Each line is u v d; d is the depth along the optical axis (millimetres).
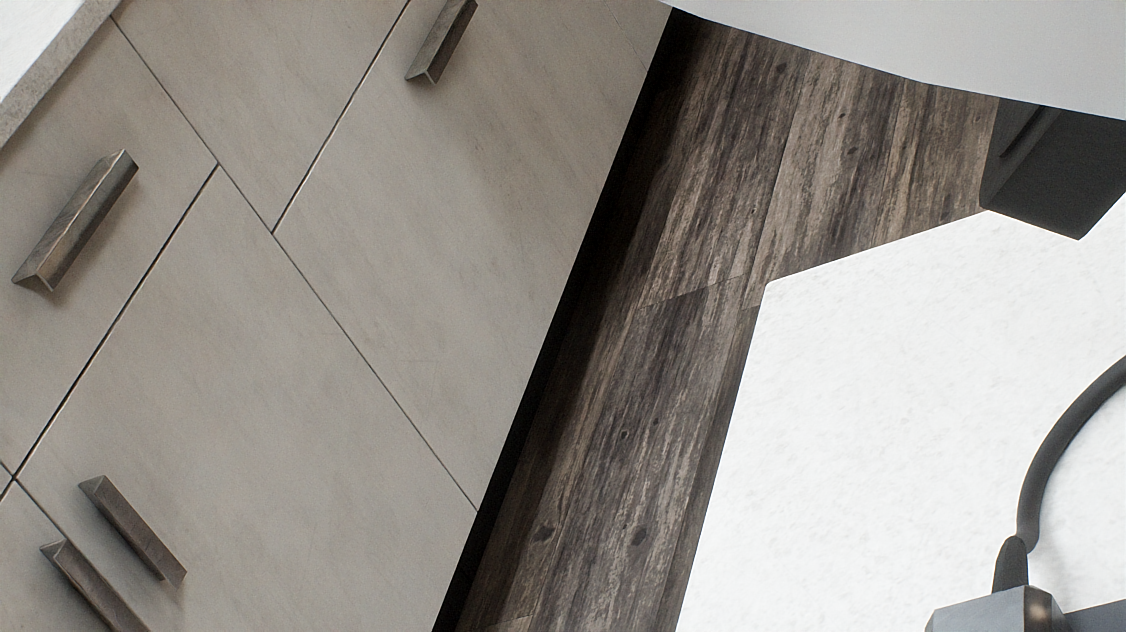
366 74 2455
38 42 1958
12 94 1877
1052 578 544
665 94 3308
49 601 1774
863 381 665
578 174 2852
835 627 576
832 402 665
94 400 1892
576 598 2333
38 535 1784
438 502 2328
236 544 2007
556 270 2720
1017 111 77
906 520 597
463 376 2449
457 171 2571
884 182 2697
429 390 2377
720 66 3277
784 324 719
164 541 1920
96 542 1843
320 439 2171
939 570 571
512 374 2547
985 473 594
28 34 2010
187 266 2062
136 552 1882
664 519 2361
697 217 2909
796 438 660
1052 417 597
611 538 2390
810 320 711
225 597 1971
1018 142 76
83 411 1876
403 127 2491
